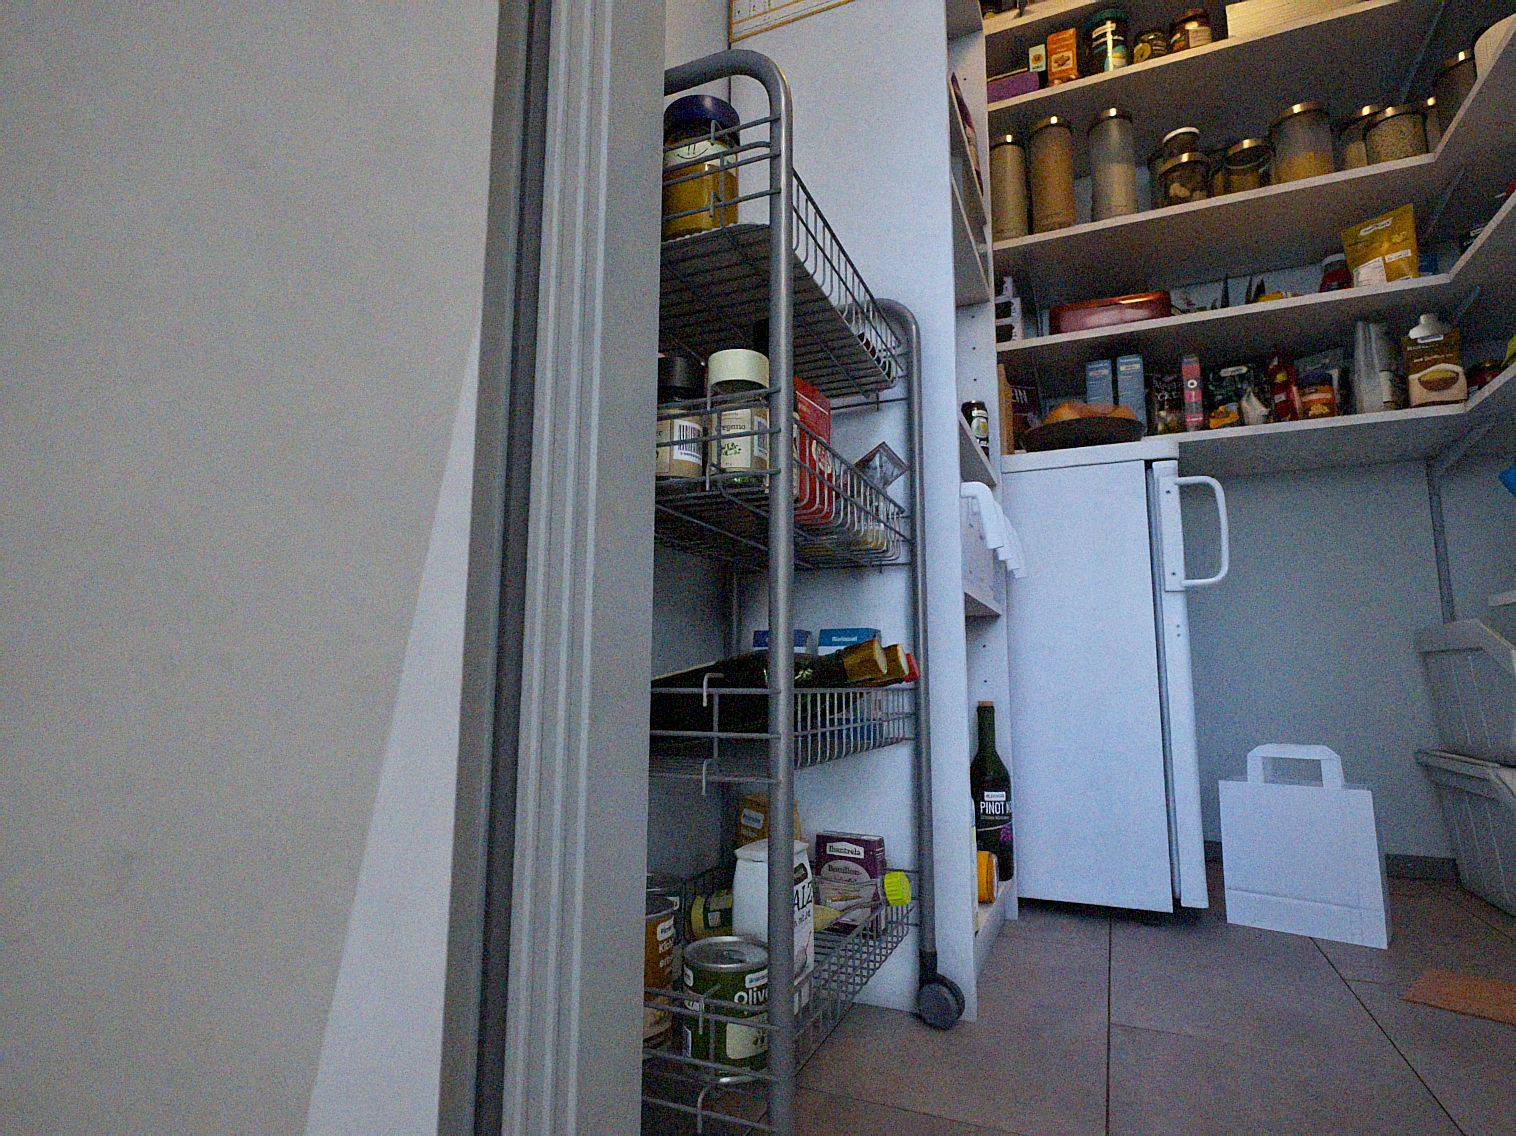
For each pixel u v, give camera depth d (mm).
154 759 292
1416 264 1605
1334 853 1317
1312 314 1675
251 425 328
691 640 1108
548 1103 479
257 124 339
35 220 275
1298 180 1665
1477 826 1524
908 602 1080
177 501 304
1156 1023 981
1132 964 1189
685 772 653
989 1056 892
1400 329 1744
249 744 319
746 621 1172
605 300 584
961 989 992
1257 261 1948
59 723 271
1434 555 1799
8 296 268
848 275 1178
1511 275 1513
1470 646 1475
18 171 272
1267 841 1378
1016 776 1475
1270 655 1899
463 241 422
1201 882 1340
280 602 333
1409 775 1767
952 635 1051
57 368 277
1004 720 1460
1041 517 1516
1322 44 1746
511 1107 453
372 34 387
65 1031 266
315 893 336
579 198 558
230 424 322
